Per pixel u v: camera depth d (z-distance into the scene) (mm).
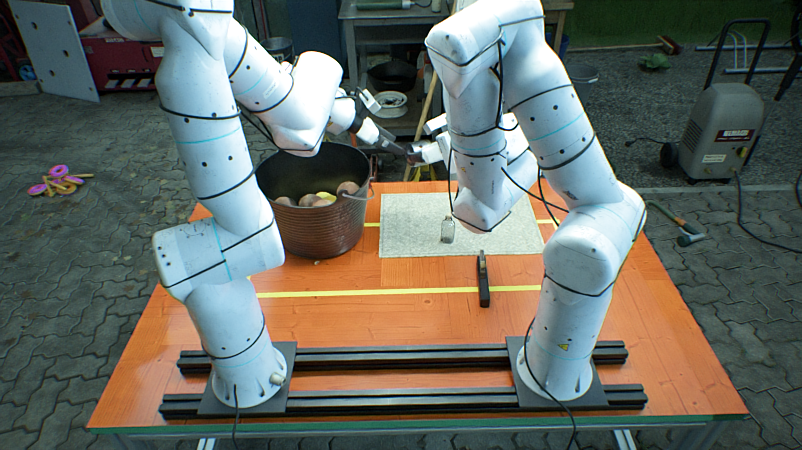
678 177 3087
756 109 2705
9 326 2307
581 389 1046
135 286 2483
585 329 921
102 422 1082
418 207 1629
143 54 3964
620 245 814
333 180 1590
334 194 1616
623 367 1153
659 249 2590
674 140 3419
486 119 891
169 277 807
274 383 1054
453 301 1321
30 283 2521
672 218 2756
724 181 3004
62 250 2706
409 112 3398
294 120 999
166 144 3552
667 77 4202
